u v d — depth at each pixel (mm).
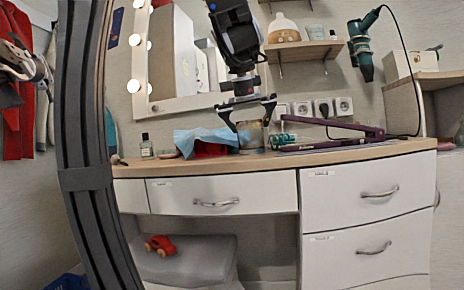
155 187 586
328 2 896
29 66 325
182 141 758
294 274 985
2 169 762
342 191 503
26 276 804
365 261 494
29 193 850
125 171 599
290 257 985
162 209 586
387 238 481
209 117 1021
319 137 942
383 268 482
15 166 805
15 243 779
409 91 614
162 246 647
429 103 809
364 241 494
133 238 1012
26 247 810
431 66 636
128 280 212
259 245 973
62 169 191
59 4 185
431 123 812
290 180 524
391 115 809
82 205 200
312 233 524
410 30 818
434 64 631
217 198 556
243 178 543
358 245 498
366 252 473
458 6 769
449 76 505
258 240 973
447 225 525
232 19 378
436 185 519
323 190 511
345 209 503
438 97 761
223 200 554
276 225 956
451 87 671
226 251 685
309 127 948
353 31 762
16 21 800
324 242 514
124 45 1093
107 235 208
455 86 652
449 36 781
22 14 809
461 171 512
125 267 212
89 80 204
